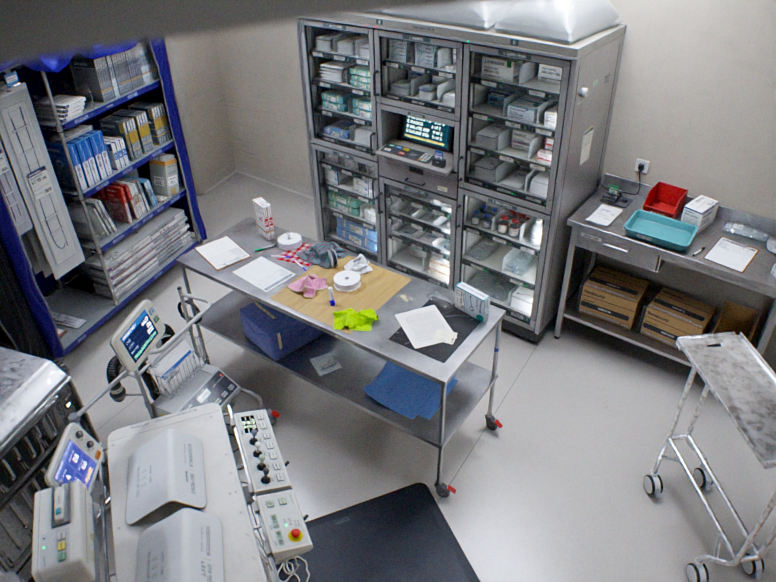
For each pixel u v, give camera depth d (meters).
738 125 3.334
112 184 4.211
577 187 3.680
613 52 3.418
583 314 4.059
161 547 2.050
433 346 2.863
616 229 3.553
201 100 5.808
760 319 3.783
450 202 3.981
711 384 2.550
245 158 6.390
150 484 2.264
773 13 2.954
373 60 3.809
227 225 5.598
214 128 6.088
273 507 2.247
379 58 3.775
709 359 2.679
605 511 3.072
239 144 6.340
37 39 0.378
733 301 3.846
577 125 3.324
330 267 3.429
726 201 3.581
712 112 3.392
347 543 2.953
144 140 4.271
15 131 3.321
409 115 3.846
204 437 2.535
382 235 4.534
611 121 3.802
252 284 3.311
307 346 3.549
